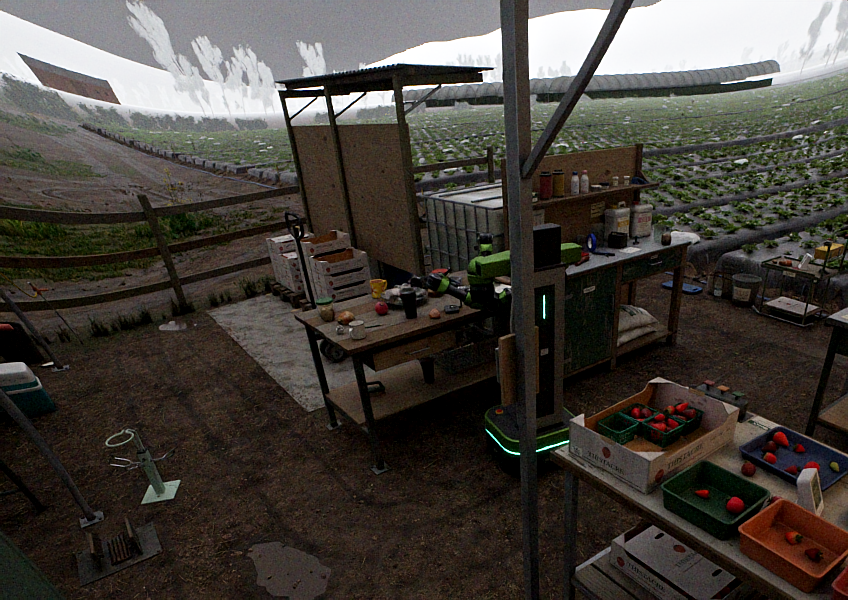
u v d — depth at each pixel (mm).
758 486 1573
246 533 2980
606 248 4151
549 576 2612
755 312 5301
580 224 4213
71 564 2837
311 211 6422
